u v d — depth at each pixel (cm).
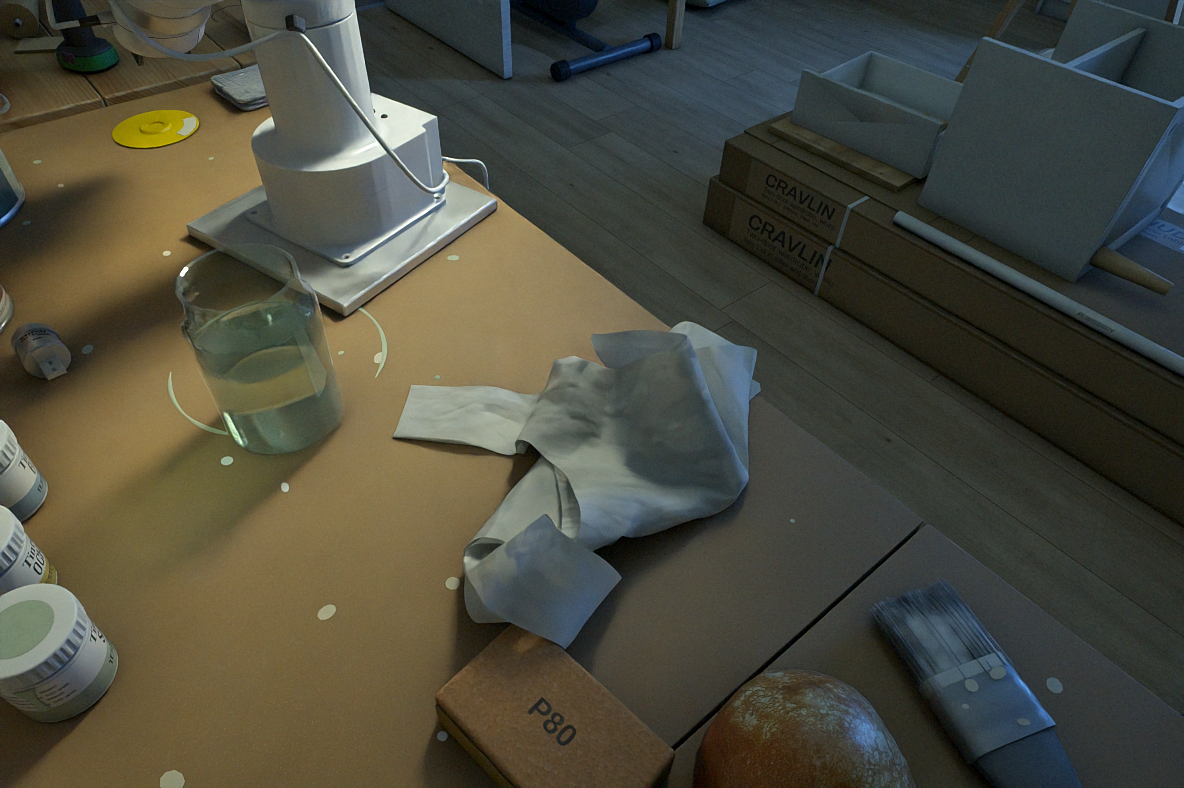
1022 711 38.7
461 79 267.2
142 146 78.6
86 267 64.6
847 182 176.3
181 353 57.7
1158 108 128.0
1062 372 148.6
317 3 54.0
